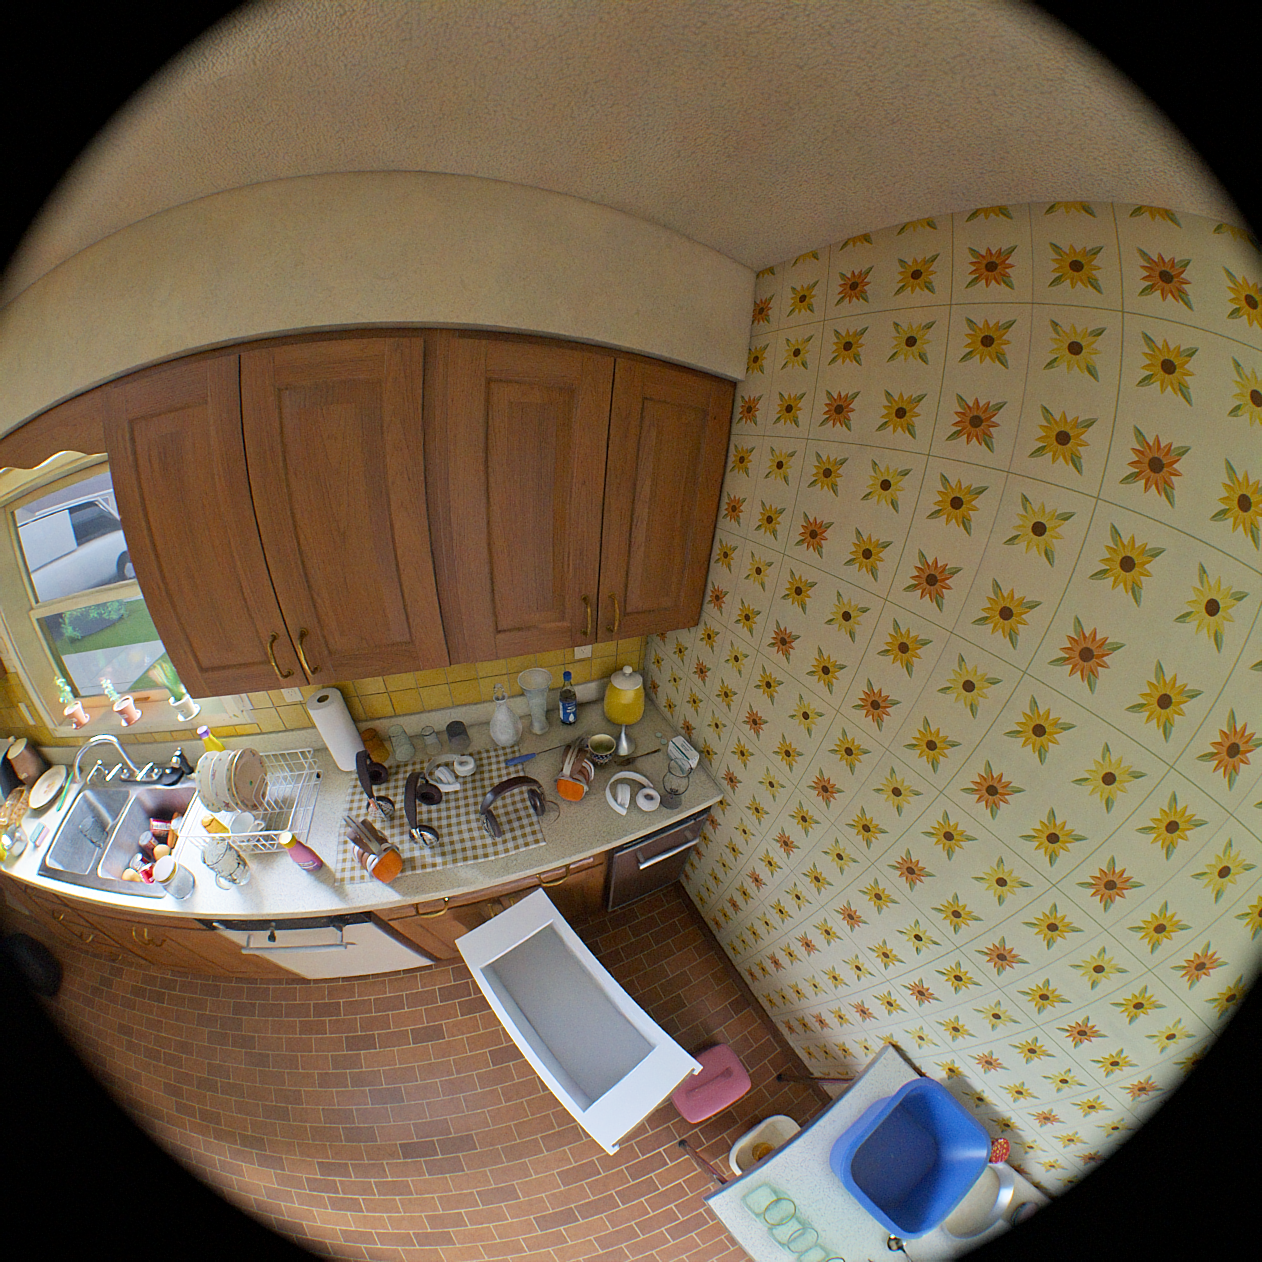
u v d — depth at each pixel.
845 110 0.142
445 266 0.387
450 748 1.066
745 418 0.778
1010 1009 0.194
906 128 0.131
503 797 0.932
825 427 0.588
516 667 1.186
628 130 0.246
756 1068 0.650
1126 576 0.191
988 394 0.313
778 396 0.674
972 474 0.367
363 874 0.603
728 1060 0.643
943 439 0.394
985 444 0.338
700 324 0.635
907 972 0.415
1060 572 0.273
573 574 0.790
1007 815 0.325
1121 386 0.145
